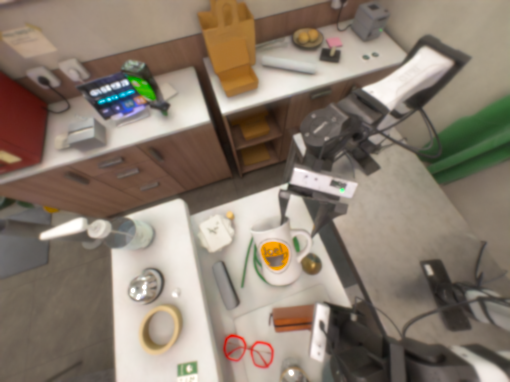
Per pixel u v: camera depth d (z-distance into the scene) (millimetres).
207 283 609
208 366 404
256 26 1041
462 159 854
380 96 316
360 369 262
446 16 848
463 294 469
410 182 731
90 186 1143
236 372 521
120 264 490
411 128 1170
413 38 1002
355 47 1077
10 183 921
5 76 851
